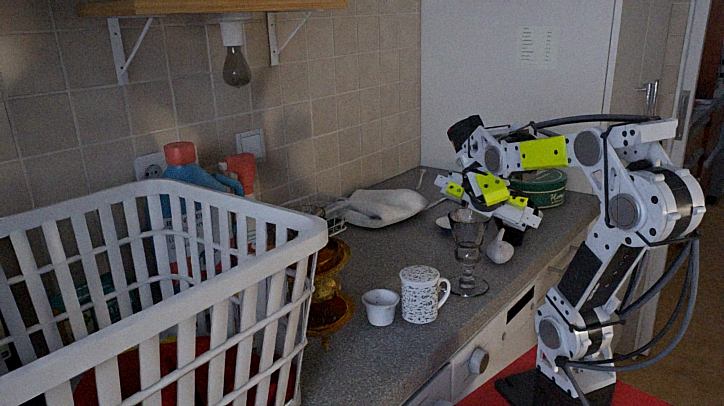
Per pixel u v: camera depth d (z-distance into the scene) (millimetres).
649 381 2149
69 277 801
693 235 608
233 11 959
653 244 580
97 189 1024
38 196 946
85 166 1001
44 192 952
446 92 1757
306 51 1377
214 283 537
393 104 1712
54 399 439
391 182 1726
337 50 1465
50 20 908
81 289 953
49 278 986
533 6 1509
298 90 1381
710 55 3163
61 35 926
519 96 1608
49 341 784
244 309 591
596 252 654
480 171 853
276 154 1364
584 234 1585
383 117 1687
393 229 1358
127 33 1013
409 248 1248
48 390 432
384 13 1592
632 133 579
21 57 885
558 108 1547
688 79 1912
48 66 919
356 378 813
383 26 1599
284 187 1408
